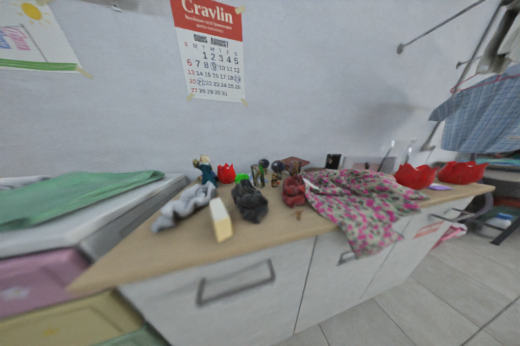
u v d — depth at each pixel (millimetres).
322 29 514
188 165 579
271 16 455
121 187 309
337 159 666
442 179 430
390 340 491
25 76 360
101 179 383
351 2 505
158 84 444
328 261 304
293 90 577
